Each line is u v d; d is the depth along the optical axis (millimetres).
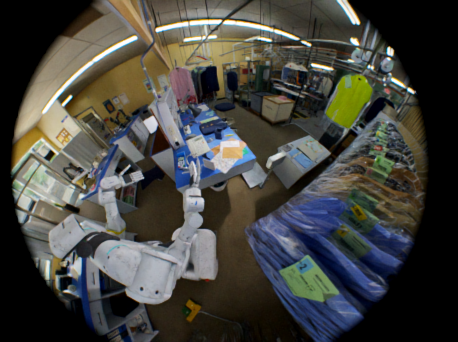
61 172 1104
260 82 2778
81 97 1612
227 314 549
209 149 985
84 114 2078
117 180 459
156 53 665
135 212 1496
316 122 2723
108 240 174
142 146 2550
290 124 2671
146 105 3282
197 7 617
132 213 1484
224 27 1514
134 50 1430
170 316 498
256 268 896
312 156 1171
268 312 496
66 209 1134
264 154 2015
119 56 1288
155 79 2831
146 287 114
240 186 1646
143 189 1801
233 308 598
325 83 2034
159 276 151
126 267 130
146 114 3684
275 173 1699
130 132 2057
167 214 1460
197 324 454
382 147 154
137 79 2503
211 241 892
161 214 1464
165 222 1378
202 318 516
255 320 452
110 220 389
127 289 94
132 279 117
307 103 3184
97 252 122
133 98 2938
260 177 1614
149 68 2422
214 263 774
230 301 663
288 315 402
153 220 1401
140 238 1205
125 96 2707
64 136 1234
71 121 1207
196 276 675
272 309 513
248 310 559
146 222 1379
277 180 1619
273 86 2690
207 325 448
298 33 1251
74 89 1024
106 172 1078
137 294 93
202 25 1288
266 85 4190
